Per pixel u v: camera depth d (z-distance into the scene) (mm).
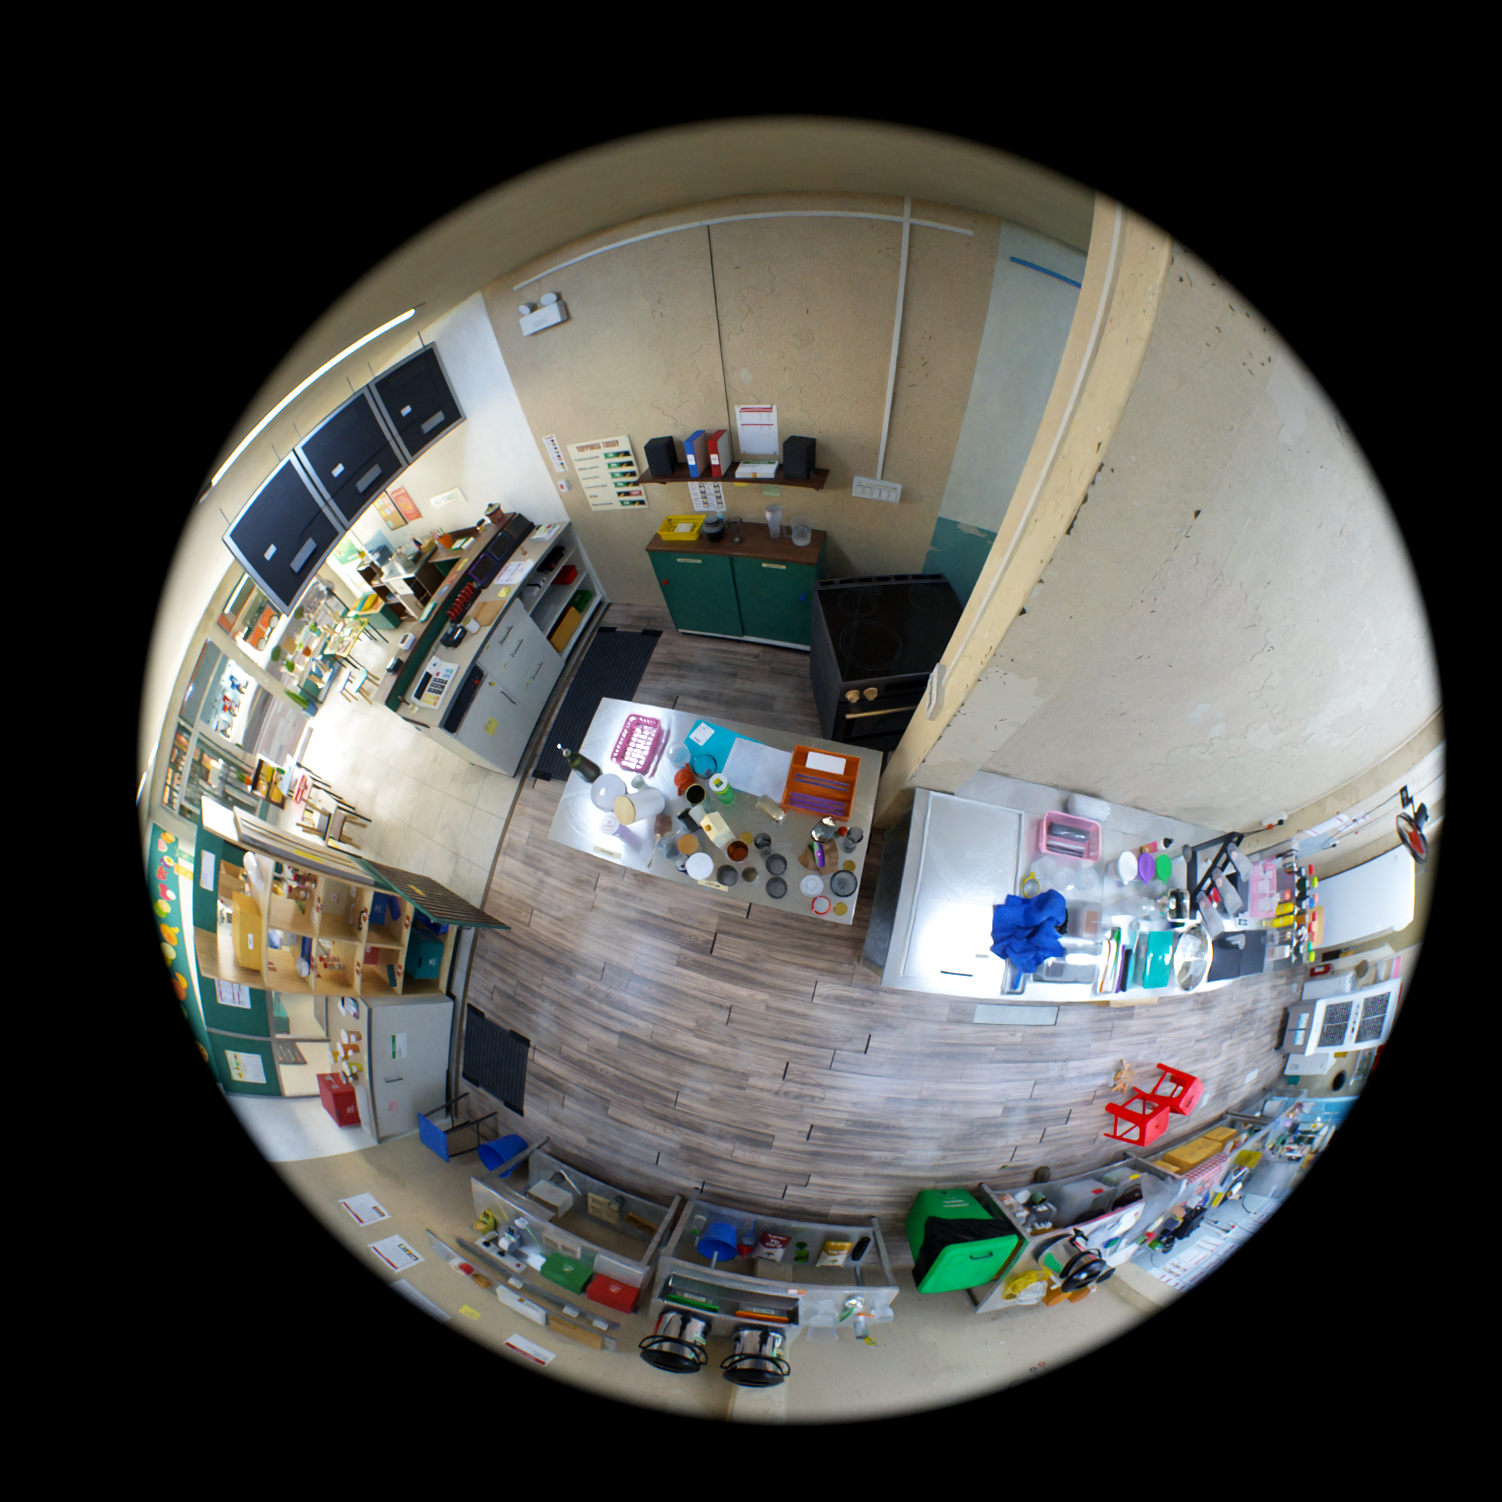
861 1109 1785
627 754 1668
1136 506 388
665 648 2927
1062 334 670
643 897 2272
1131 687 924
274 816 2345
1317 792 768
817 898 1342
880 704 1961
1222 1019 1622
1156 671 824
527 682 2425
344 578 2884
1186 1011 1746
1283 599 379
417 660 1846
